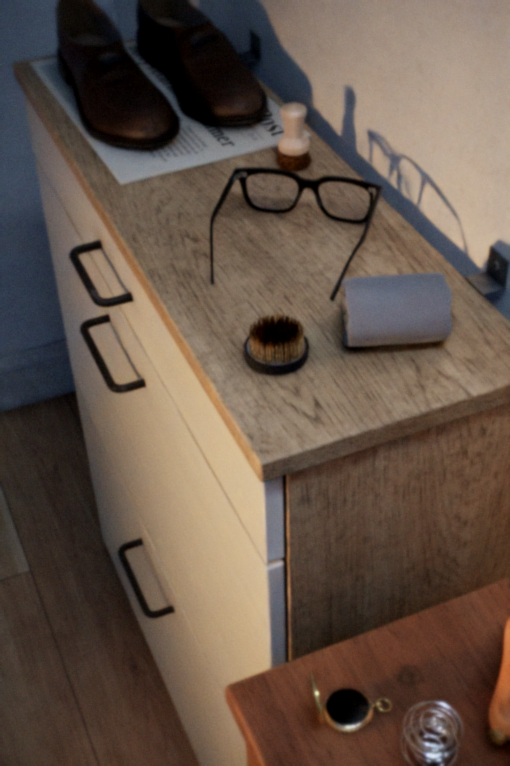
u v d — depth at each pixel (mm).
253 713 847
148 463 1286
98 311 1317
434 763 810
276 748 823
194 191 1112
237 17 1394
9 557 2052
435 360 893
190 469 1070
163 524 1307
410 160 1066
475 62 908
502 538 1016
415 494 919
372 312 872
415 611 1031
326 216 1069
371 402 854
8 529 2107
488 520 988
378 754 817
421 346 907
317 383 873
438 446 892
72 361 1668
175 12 1368
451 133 978
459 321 933
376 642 896
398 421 840
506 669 829
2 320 2253
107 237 1135
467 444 906
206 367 892
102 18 1310
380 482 889
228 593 1066
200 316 946
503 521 999
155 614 1408
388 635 901
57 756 1728
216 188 1116
